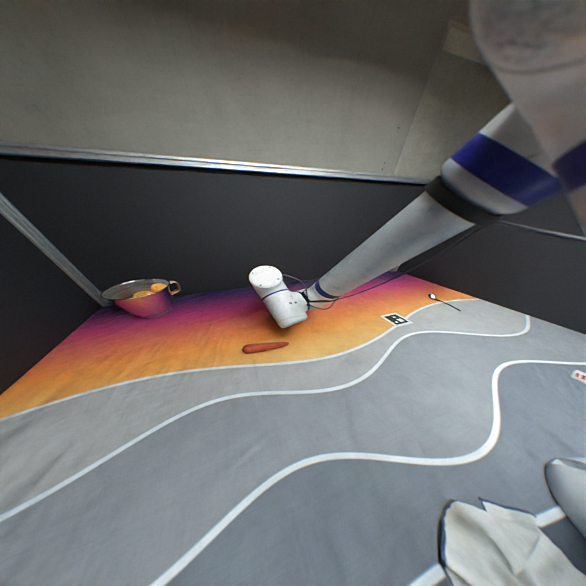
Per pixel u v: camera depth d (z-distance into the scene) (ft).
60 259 2.133
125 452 1.090
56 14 1.472
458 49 2.457
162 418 1.269
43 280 1.965
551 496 0.934
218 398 1.406
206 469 1.022
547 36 0.212
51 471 1.009
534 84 0.277
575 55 0.216
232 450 1.103
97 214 2.024
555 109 0.290
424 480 0.986
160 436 1.168
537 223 2.294
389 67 2.246
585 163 0.288
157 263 2.597
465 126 3.234
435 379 1.579
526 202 0.609
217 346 1.941
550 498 0.927
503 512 0.881
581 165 0.294
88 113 1.845
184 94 1.936
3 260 1.661
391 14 1.965
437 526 0.842
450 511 0.877
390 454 1.090
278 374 1.615
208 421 1.253
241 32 1.775
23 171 1.657
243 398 1.408
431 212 0.766
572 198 0.339
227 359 1.773
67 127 1.867
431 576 0.727
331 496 0.928
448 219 0.749
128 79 1.776
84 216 2.002
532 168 0.522
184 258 2.669
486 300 2.955
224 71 1.908
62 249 2.143
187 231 2.431
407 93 2.474
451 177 0.655
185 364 1.712
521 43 0.228
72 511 0.877
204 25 1.693
